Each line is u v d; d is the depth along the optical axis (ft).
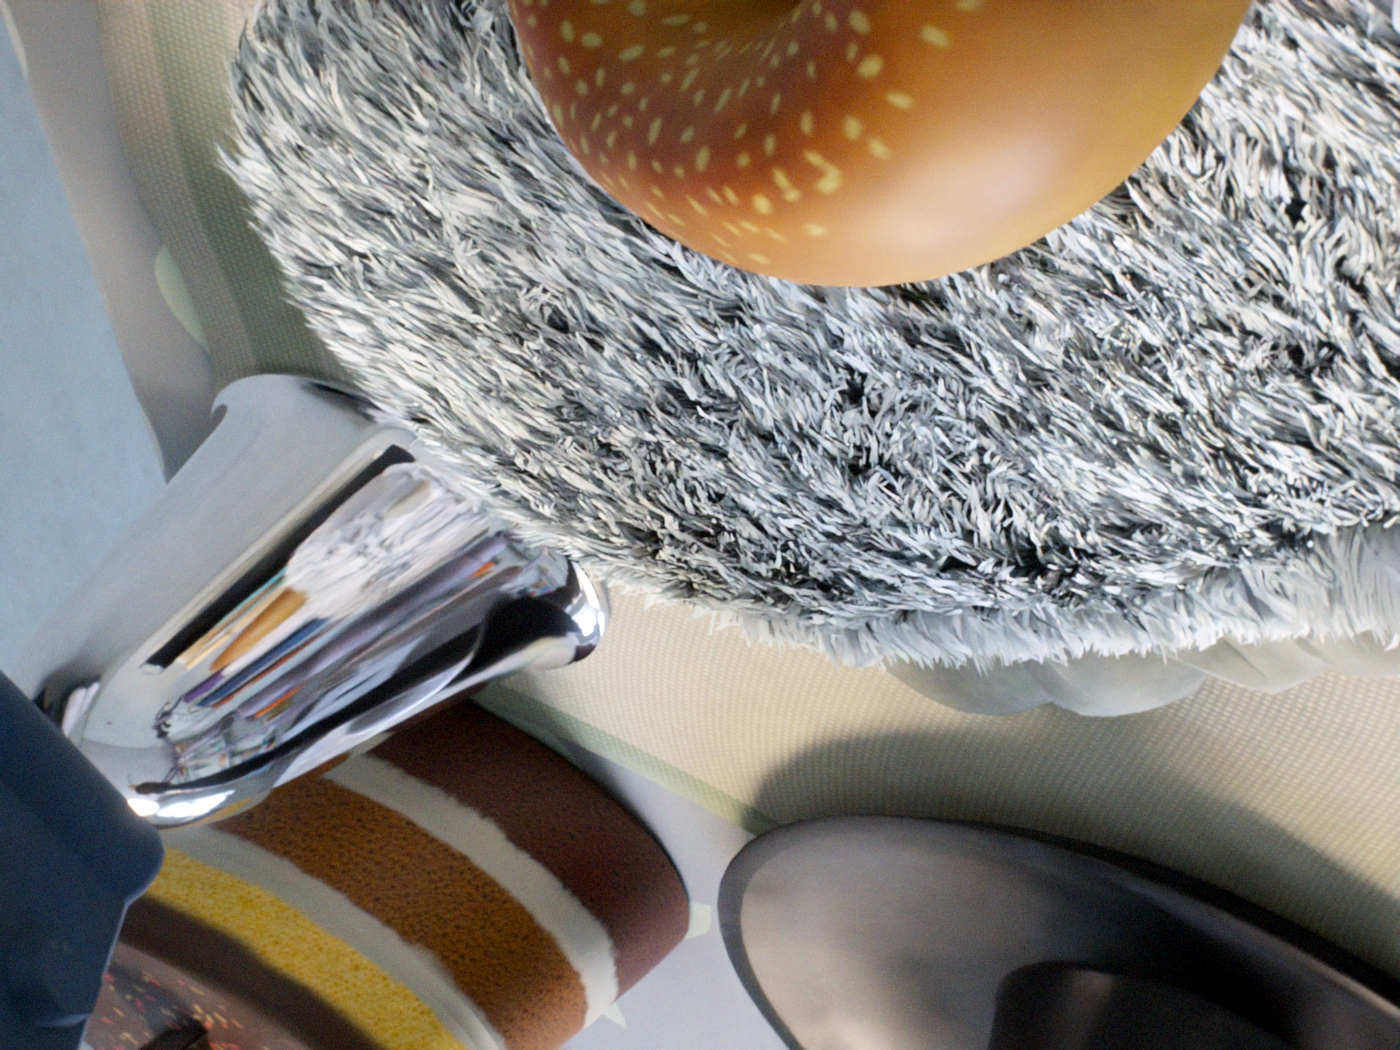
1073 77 0.891
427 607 1.674
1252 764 1.518
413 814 1.870
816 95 0.928
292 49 1.311
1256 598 1.256
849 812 1.768
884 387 1.254
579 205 1.258
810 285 1.230
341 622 1.655
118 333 1.825
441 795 1.880
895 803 1.733
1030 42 0.883
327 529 1.663
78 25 1.594
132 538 1.696
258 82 1.352
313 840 1.854
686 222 1.017
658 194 1.017
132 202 1.697
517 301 1.334
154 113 1.606
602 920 1.909
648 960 1.968
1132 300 1.124
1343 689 1.434
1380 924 1.558
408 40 1.270
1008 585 1.309
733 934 1.879
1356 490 1.160
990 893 1.723
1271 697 1.469
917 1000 1.878
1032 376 1.203
